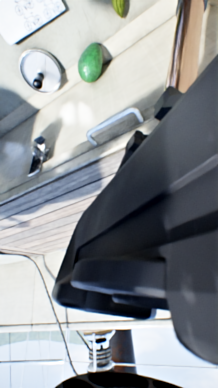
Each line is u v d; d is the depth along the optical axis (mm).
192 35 137
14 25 427
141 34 479
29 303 877
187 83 121
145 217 56
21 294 918
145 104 339
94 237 96
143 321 611
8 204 411
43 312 821
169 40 407
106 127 370
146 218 55
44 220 517
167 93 95
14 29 432
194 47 133
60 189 377
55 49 488
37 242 709
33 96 596
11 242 676
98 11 431
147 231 52
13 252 810
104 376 64
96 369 664
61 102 567
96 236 93
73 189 382
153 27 469
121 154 299
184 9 152
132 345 1679
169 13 448
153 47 430
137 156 76
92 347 720
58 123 502
